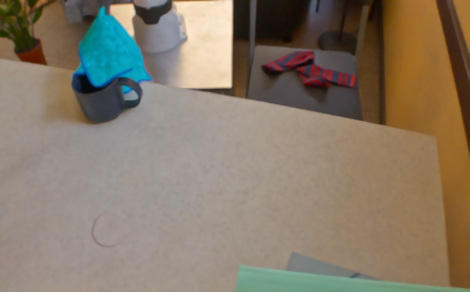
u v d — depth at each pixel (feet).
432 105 3.251
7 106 2.351
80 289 1.566
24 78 2.540
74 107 2.323
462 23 2.772
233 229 1.755
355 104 3.729
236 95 6.107
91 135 2.161
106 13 2.069
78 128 2.201
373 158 2.013
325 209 1.815
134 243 1.712
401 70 4.798
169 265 1.641
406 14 4.980
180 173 1.971
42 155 2.067
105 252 1.682
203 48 3.660
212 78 3.354
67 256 1.667
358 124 2.180
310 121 2.201
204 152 2.062
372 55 6.793
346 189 1.887
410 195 1.853
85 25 7.694
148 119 2.236
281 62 4.147
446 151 2.721
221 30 3.866
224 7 4.180
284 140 2.108
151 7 3.320
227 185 1.918
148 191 1.900
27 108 2.331
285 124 2.188
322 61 4.193
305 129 2.160
